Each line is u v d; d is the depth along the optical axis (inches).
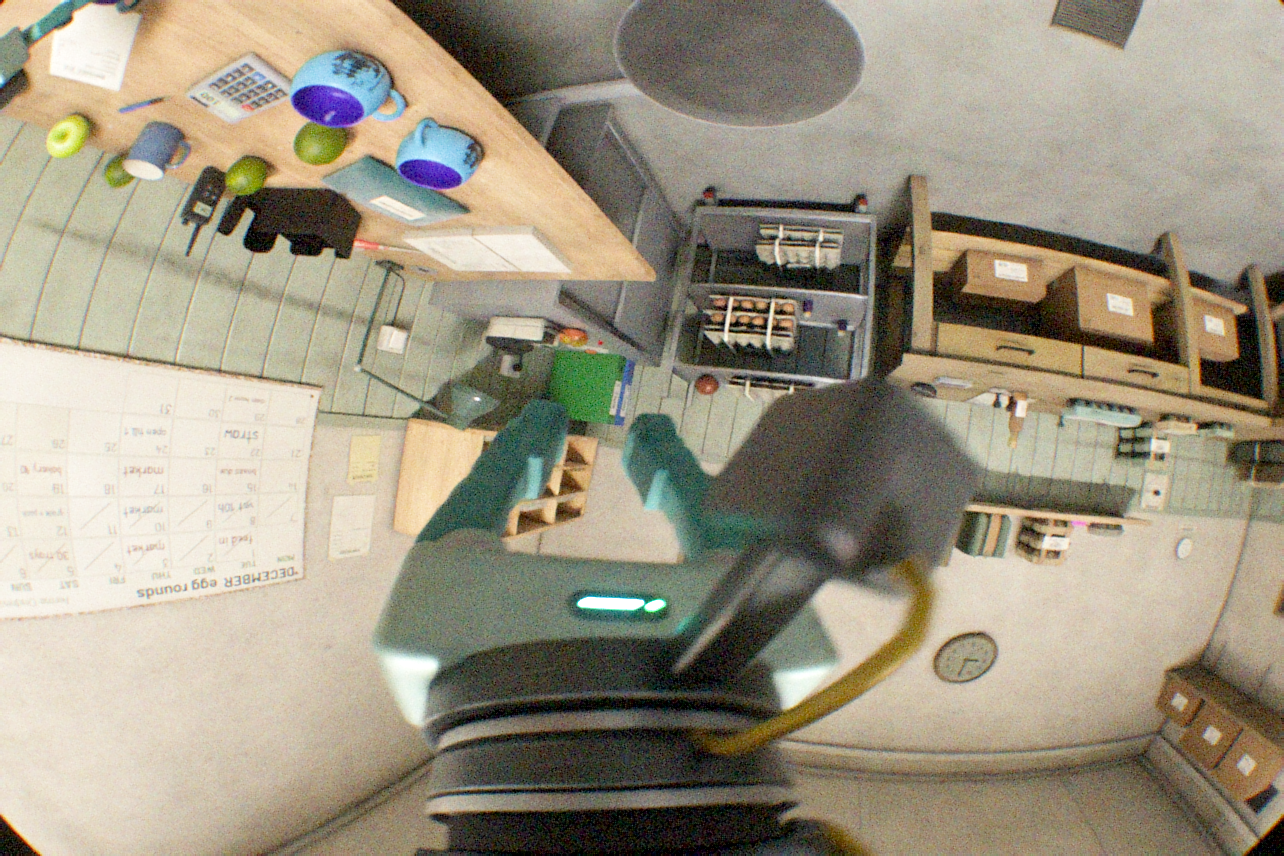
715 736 2.04
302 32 9.97
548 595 3.32
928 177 50.43
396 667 2.59
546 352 78.62
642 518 81.34
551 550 85.81
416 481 50.19
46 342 14.58
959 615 62.96
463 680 2.43
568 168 47.55
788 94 20.53
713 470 78.65
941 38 25.59
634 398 84.11
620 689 2.22
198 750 21.53
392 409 49.20
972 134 38.52
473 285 49.23
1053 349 43.62
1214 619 41.20
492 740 2.10
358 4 9.12
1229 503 44.93
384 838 34.38
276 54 10.93
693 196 70.40
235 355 30.50
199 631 26.50
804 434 2.06
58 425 16.04
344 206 26.96
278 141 18.41
